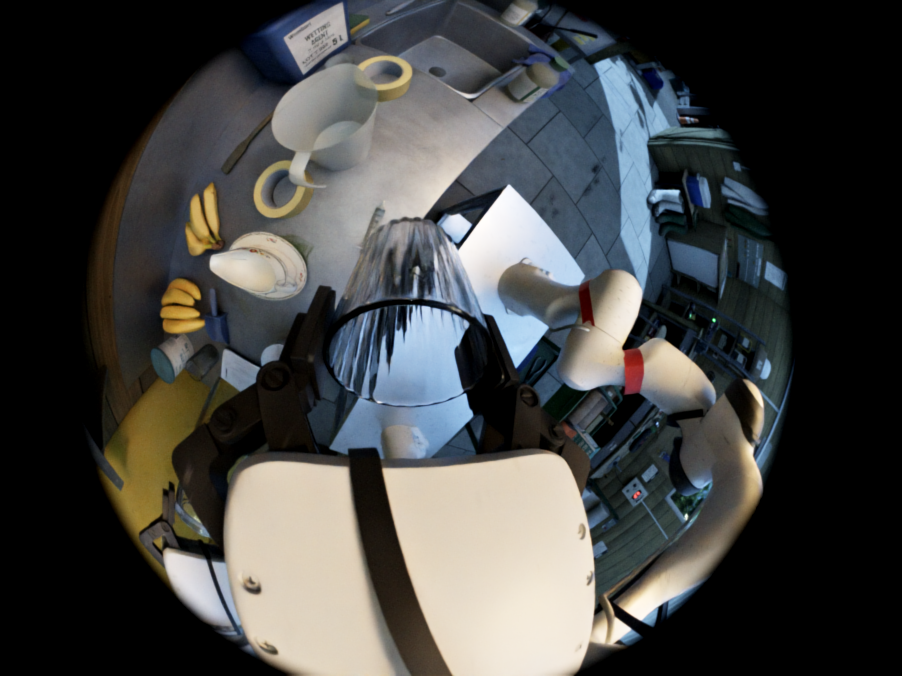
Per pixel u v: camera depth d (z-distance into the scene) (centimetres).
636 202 129.4
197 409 43.3
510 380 8.0
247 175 26.9
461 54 30.1
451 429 87.6
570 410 88.5
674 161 78.2
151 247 17.4
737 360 70.3
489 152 102.5
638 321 201.4
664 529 79.4
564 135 97.5
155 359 26.3
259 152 25.2
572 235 137.5
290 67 11.5
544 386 204.0
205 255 31.3
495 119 31.9
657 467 132.3
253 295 39.7
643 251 156.8
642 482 138.8
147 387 28.2
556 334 176.7
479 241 56.0
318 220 36.8
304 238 37.7
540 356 164.1
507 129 94.8
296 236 37.0
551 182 116.2
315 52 11.2
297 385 5.9
